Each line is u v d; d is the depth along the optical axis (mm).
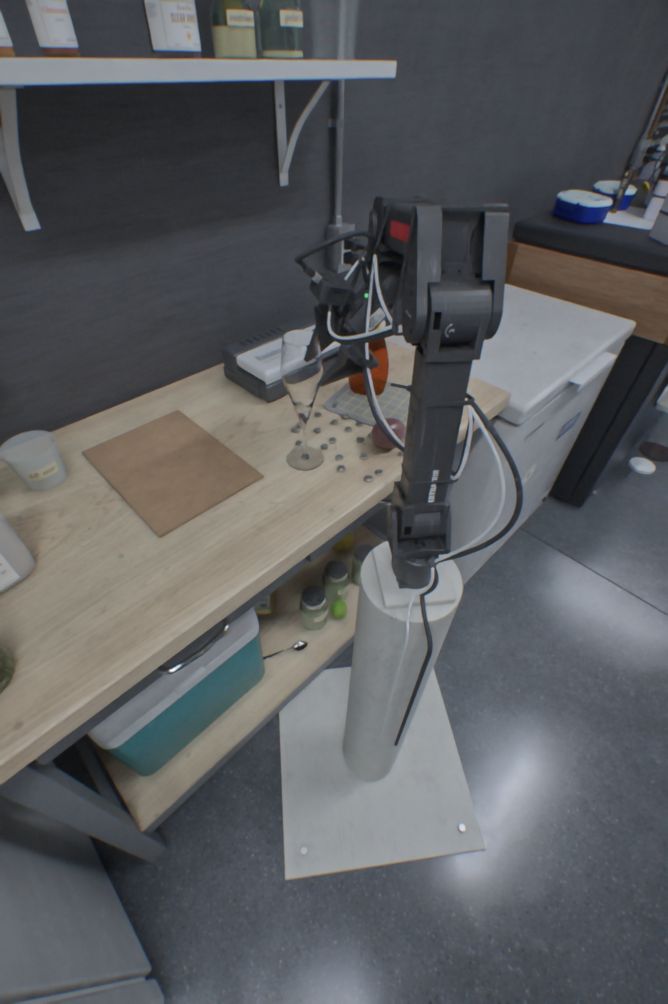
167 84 753
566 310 1484
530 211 1804
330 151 1033
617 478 2160
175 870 1106
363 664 783
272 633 1298
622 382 1595
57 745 614
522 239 1601
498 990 967
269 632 1300
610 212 1675
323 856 1118
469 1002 955
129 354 946
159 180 818
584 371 1230
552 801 1215
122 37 683
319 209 1093
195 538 703
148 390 1020
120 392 975
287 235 1067
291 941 1019
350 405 971
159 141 787
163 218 856
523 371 1189
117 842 908
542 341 1318
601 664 1492
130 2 670
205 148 844
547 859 1127
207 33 755
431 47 1080
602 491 2094
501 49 1243
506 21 1203
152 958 998
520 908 1061
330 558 1494
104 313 869
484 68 1235
